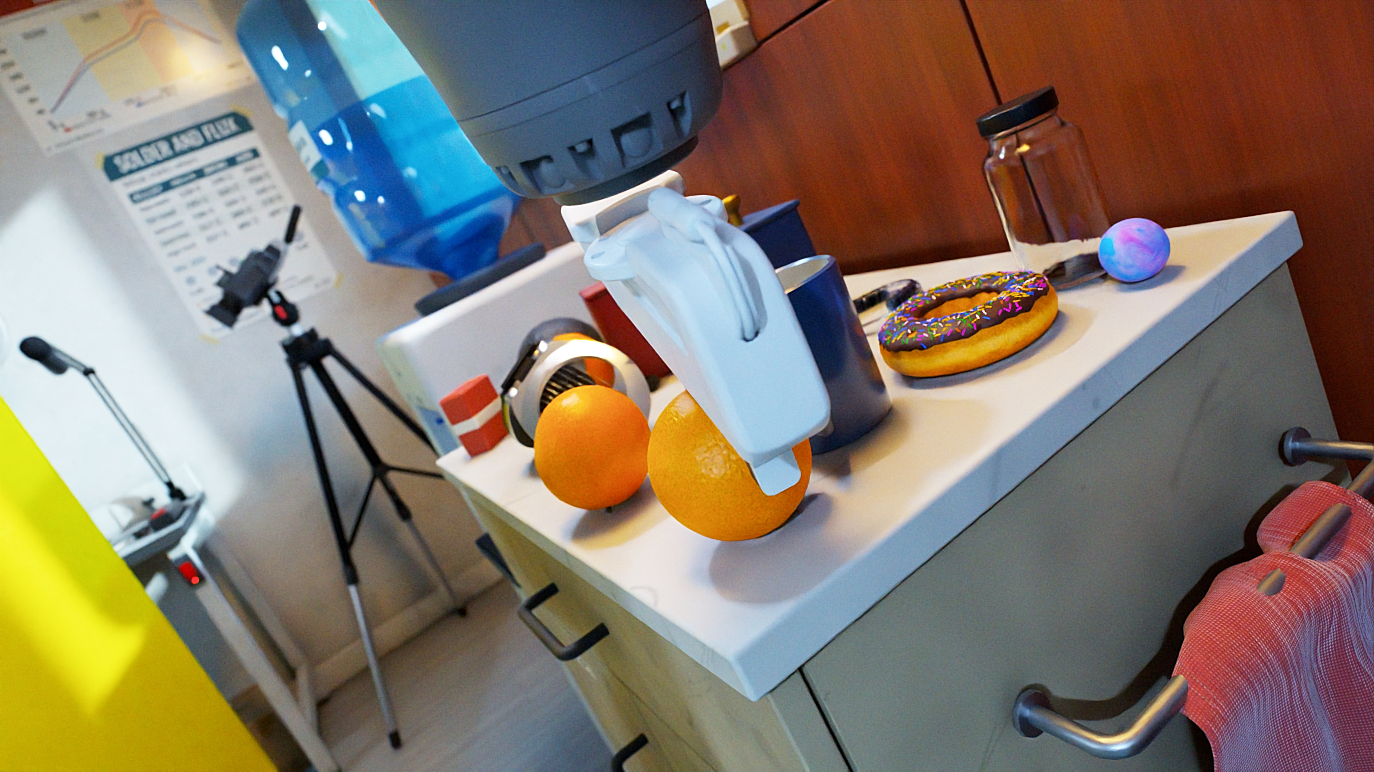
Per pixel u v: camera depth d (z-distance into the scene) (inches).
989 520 15.18
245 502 100.06
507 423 26.97
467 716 82.48
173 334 96.56
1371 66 17.02
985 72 24.57
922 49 25.98
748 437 10.88
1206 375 17.88
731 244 10.67
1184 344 16.95
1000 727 15.38
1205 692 13.78
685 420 14.63
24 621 41.69
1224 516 18.23
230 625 78.71
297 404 102.36
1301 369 19.42
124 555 74.29
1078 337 17.42
